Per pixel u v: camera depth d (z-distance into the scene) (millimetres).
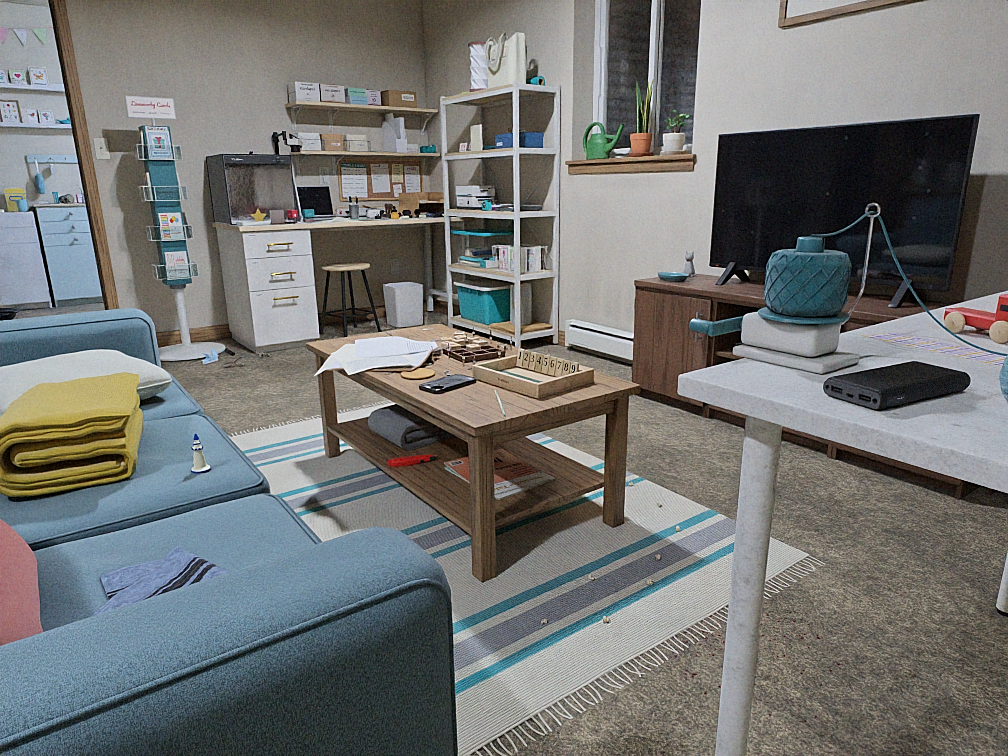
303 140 4363
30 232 5535
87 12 3697
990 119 2199
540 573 1721
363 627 633
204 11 4024
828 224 2503
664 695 1312
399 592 661
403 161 4975
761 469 751
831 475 2286
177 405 1736
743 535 782
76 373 1641
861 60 2488
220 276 4405
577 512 2039
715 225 2905
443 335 2477
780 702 1291
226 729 564
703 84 3049
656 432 2700
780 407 656
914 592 1631
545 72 3883
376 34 4661
